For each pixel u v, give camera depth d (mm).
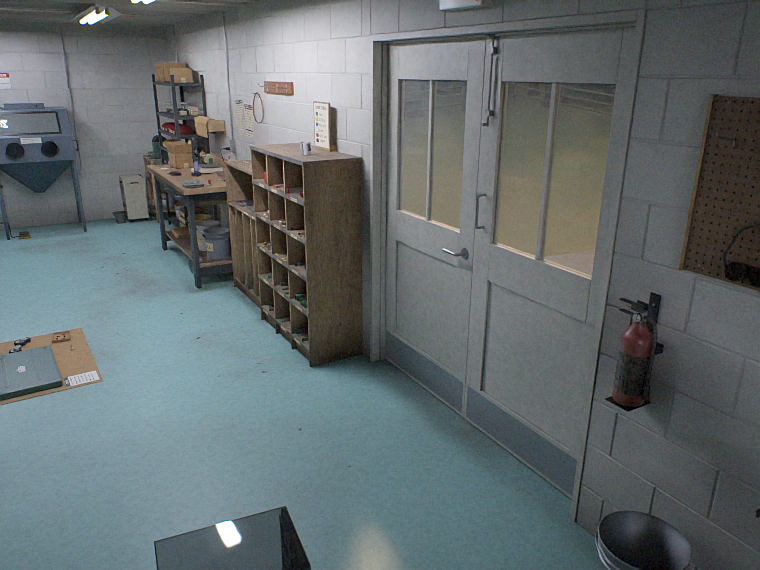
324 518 2625
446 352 3450
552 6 2264
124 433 3231
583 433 2478
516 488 2823
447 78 3016
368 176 3689
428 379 3639
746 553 1948
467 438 3208
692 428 2043
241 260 5189
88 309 4909
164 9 5506
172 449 3097
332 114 3970
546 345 2736
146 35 7531
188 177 5629
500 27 2510
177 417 3384
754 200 1722
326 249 3775
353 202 3776
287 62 4463
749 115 1697
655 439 2181
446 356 3457
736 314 1848
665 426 2136
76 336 4399
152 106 7801
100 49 7324
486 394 3171
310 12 4005
